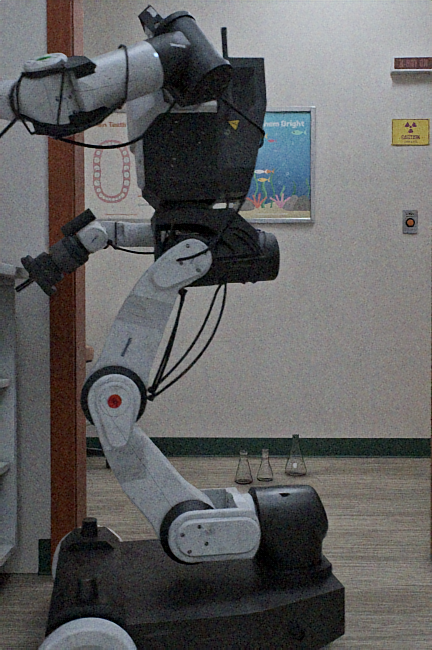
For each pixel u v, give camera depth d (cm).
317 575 143.8
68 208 185.3
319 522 147.3
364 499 262.7
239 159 138.6
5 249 187.5
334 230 336.8
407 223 334.8
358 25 334.2
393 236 336.3
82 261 170.6
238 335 339.0
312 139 334.7
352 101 335.1
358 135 335.5
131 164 337.6
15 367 180.6
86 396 136.0
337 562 196.9
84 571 143.3
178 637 125.3
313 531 146.8
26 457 188.8
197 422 340.5
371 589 177.9
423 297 336.7
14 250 187.5
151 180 137.0
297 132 335.6
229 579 144.0
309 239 337.2
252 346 339.0
